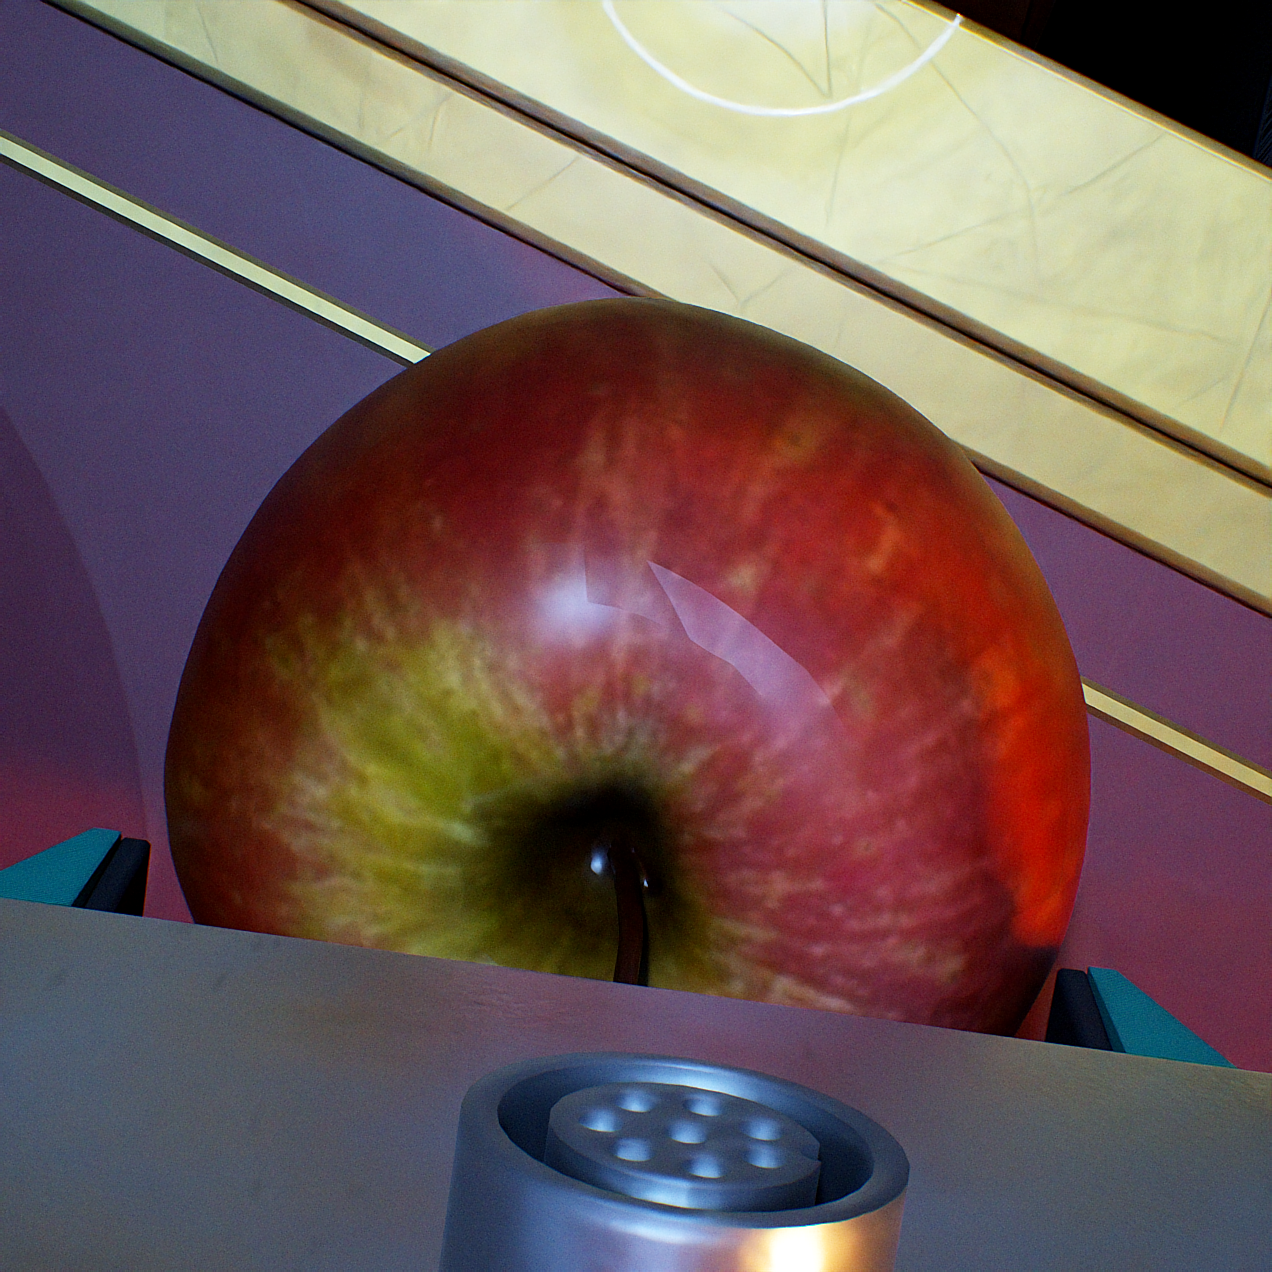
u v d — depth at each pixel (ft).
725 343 0.699
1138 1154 0.522
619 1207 0.219
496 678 0.652
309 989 0.542
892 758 0.654
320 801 0.665
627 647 0.650
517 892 0.681
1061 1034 0.712
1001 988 0.688
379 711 0.659
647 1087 0.241
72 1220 0.443
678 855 0.669
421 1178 0.473
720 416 0.674
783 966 0.664
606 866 0.695
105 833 0.725
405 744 0.658
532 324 0.706
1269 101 2.711
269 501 0.712
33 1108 0.478
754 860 0.656
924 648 0.662
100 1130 0.474
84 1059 0.499
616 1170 0.226
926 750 0.657
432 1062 0.518
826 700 0.652
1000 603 0.683
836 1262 0.223
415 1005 0.542
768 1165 0.233
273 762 0.670
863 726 0.653
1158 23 2.811
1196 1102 0.549
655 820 0.673
